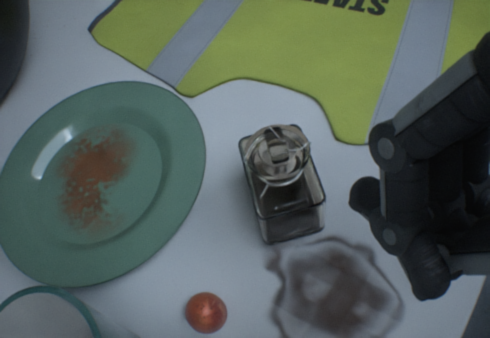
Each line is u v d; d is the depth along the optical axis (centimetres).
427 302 25.2
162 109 35.8
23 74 45.3
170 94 36.5
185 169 32.0
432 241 14.1
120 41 44.7
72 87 42.1
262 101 36.8
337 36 39.8
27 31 41.5
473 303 24.5
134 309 28.0
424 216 14.0
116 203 32.6
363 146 32.6
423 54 37.0
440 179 14.6
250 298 27.4
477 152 15.4
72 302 19.0
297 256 28.5
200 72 39.4
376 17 40.7
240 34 42.0
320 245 28.7
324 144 33.3
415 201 13.6
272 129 25.1
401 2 41.7
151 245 28.7
